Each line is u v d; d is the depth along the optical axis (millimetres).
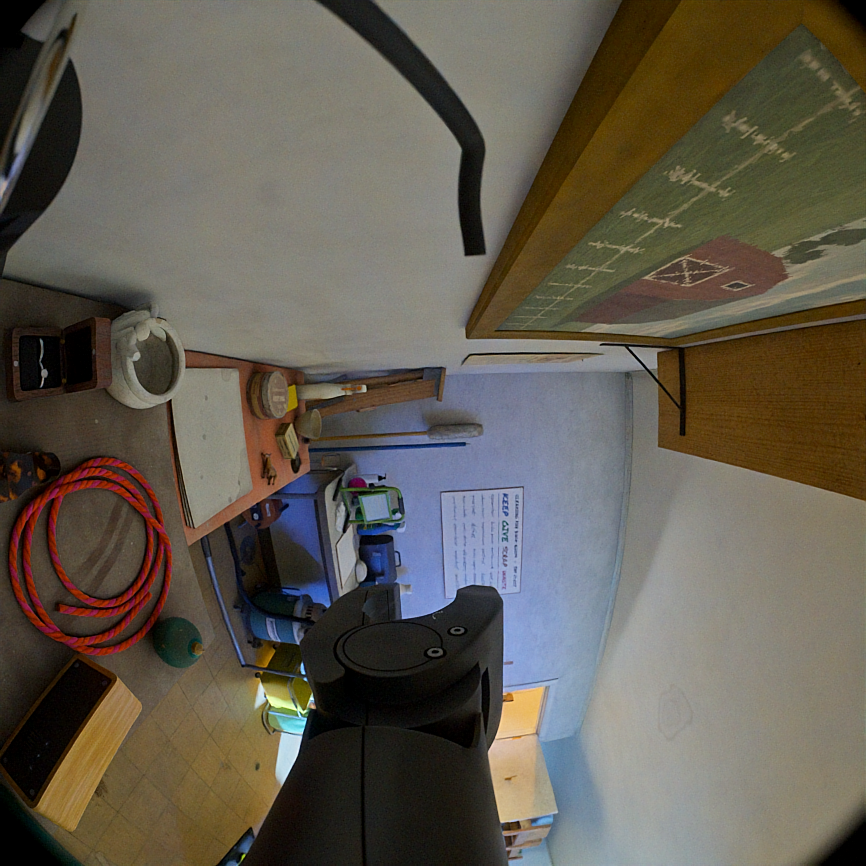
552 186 130
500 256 254
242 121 85
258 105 79
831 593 453
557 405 1843
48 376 136
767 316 295
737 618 859
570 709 2061
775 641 627
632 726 1362
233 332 449
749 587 837
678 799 684
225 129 86
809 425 362
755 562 834
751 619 782
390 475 1859
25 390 115
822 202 71
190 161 97
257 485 762
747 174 85
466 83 83
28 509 114
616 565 1931
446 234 220
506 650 1978
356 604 140
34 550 116
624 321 434
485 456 1860
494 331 530
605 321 443
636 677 1489
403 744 60
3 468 84
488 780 58
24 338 109
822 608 471
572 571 1933
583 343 756
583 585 1945
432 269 291
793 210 92
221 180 119
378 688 82
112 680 119
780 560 711
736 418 566
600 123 80
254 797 922
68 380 155
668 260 207
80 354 162
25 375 113
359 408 1296
